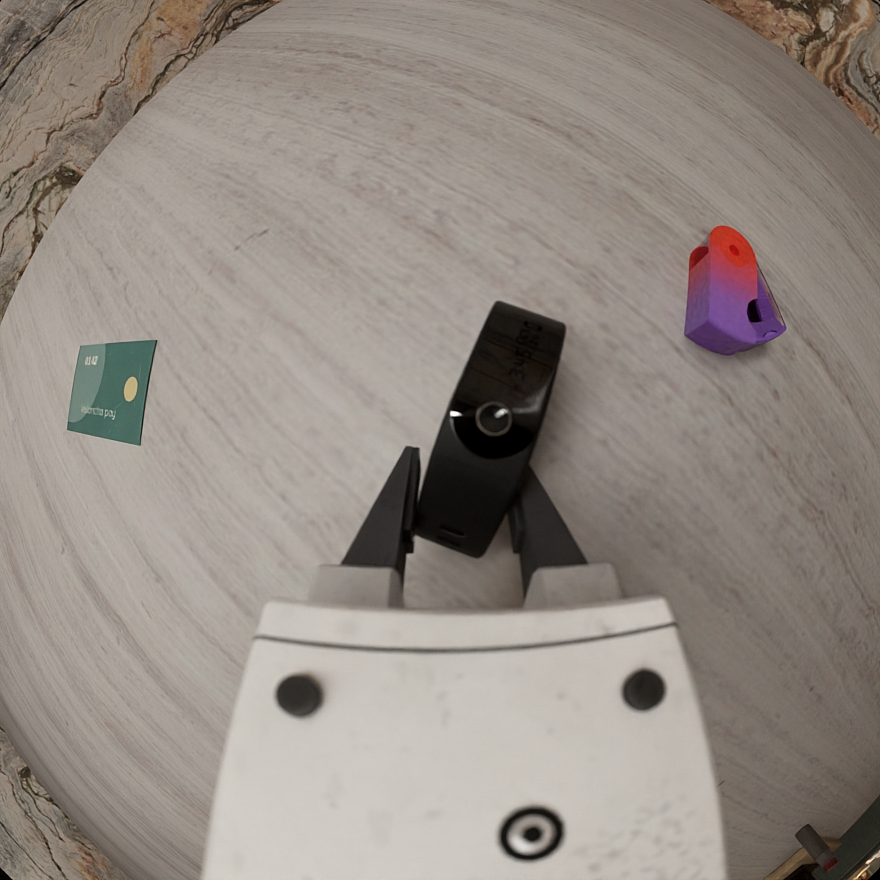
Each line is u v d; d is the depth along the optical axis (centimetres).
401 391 14.0
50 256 18.3
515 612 5.1
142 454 15.2
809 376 12.1
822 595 11.1
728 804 10.3
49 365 16.9
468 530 9.2
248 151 16.0
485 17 15.5
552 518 8.7
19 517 16.7
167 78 18.4
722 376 12.7
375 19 16.4
